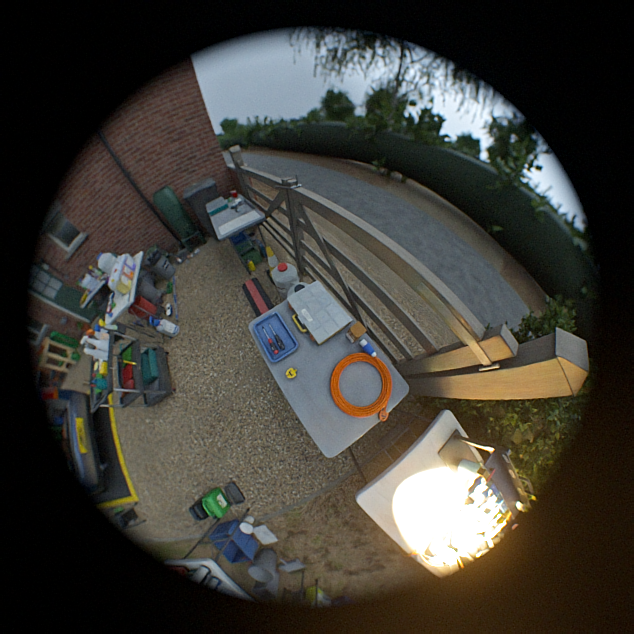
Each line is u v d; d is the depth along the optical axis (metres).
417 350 1.486
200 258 2.282
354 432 0.615
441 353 0.602
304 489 0.956
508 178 1.272
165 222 1.917
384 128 2.822
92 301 1.521
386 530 0.354
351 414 0.640
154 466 0.899
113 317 0.963
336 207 0.732
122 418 1.094
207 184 1.556
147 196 1.384
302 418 0.653
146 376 1.149
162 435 1.094
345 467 1.044
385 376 0.715
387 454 0.999
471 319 0.421
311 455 1.105
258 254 1.967
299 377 0.740
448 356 0.566
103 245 1.261
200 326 1.695
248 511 0.803
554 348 0.157
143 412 1.183
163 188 1.438
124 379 0.898
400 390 0.686
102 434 0.891
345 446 0.588
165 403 1.268
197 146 1.326
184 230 2.018
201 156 1.493
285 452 1.120
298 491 0.948
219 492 0.857
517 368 0.267
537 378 0.200
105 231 1.168
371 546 0.599
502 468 0.237
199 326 1.699
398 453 1.044
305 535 0.712
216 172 1.860
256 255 1.961
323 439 0.607
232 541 0.601
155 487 0.769
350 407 0.653
